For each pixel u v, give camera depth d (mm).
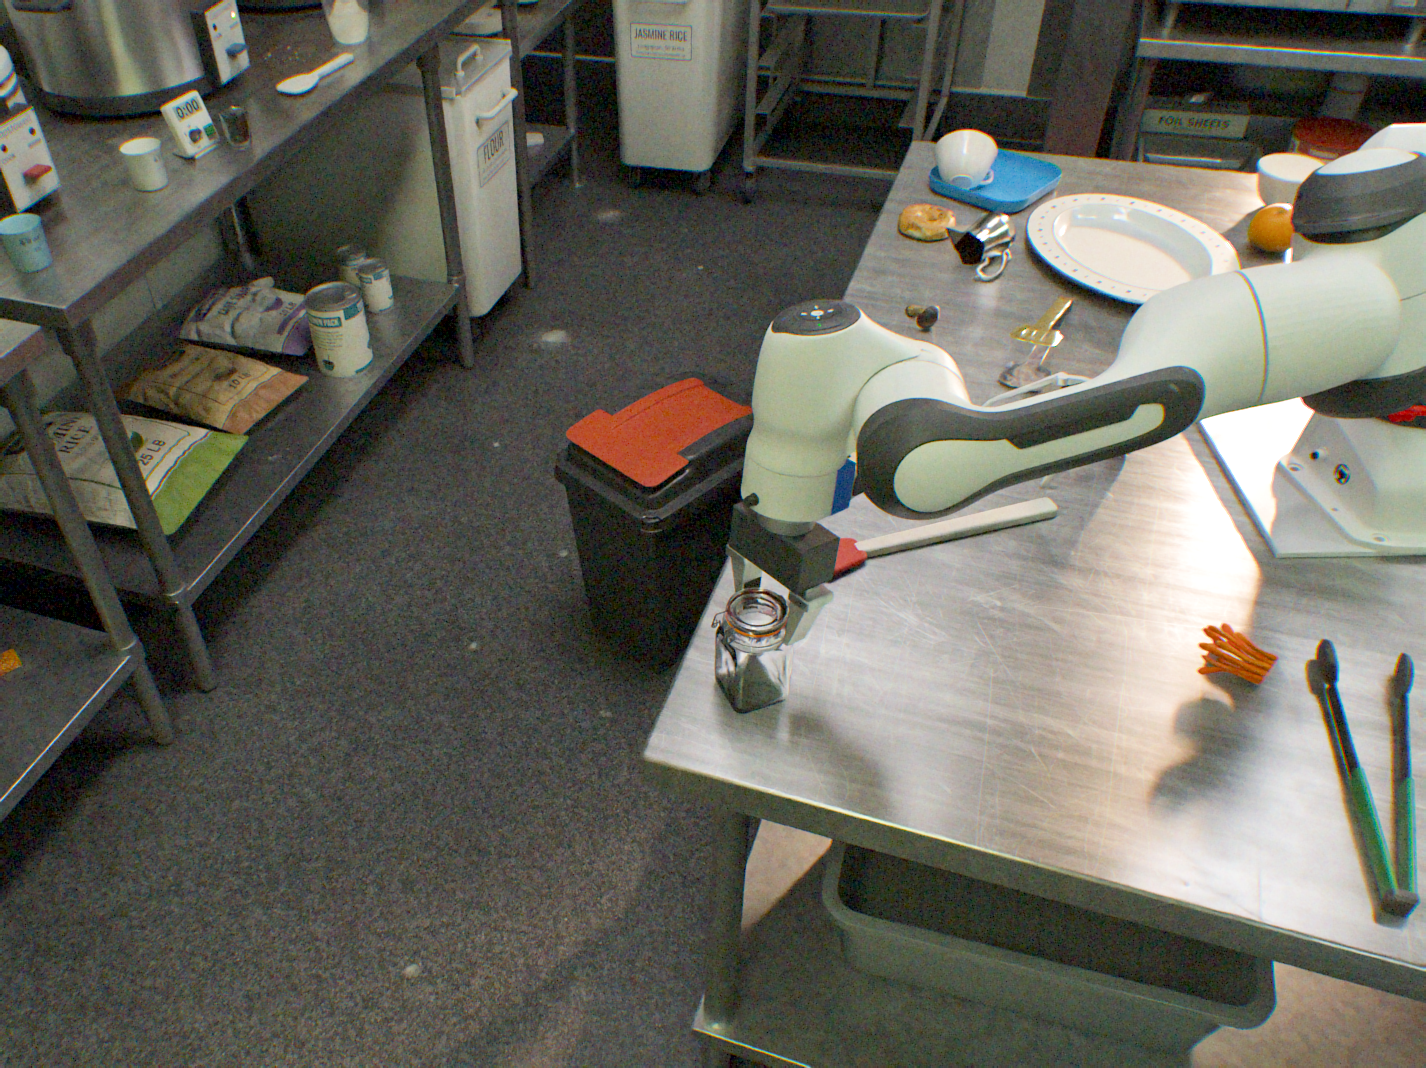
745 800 1151
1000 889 1745
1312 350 912
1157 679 1205
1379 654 1213
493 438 3041
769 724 1189
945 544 1368
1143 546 1348
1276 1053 1552
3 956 2032
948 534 1364
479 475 2932
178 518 2353
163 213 2016
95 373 1935
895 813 1104
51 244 1955
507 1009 1912
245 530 2426
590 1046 1860
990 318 1712
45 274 1880
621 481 2116
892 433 920
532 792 2223
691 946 1976
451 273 3082
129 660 2170
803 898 1755
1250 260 1790
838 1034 1602
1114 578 1313
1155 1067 1547
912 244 1882
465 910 2048
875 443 930
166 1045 1899
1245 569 1312
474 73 3133
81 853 2178
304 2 2715
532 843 2140
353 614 2597
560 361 3285
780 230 3766
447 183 2919
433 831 2171
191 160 2170
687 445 2125
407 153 2994
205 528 2424
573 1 3647
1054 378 1526
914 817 1100
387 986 1953
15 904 2106
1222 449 1452
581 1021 1891
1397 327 911
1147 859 1055
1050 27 3879
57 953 2030
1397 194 934
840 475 1040
